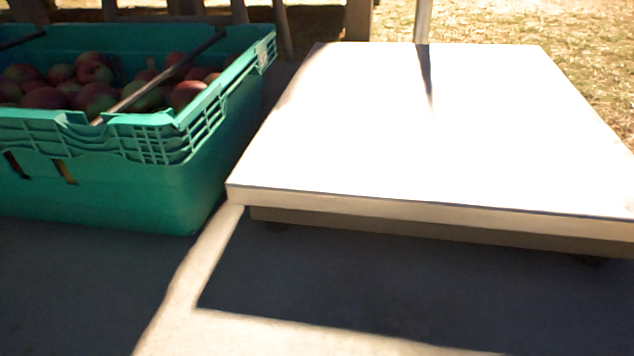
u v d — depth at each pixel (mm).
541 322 413
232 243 529
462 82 693
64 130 423
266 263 497
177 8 1091
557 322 412
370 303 441
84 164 476
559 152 496
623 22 1297
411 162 491
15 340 423
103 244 539
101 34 759
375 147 525
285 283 470
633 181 441
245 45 714
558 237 444
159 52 754
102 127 410
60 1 1995
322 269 485
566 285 450
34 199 547
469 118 581
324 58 832
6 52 798
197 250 521
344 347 399
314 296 452
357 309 436
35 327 435
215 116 485
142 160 421
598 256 466
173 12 1089
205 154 521
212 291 465
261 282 473
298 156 514
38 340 421
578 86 902
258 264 496
